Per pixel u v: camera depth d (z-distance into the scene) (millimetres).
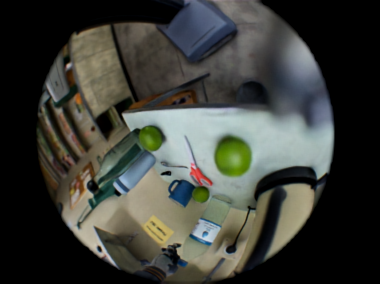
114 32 986
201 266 169
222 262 158
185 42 586
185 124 216
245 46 566
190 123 207
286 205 87
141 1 193
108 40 938
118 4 135
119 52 1238
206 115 176
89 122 1431
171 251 172
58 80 124
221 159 139
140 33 894
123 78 1395
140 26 816
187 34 536
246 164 126
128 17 264
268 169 160
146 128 247
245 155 125
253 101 774
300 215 51
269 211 75
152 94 1488
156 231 346
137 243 285
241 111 137
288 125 100
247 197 256
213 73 877
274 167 149
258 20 333
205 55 704
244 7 301
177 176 429
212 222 251
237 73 757
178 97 1266
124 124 1673
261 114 121
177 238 308
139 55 1143
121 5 153
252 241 89
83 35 520
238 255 170
